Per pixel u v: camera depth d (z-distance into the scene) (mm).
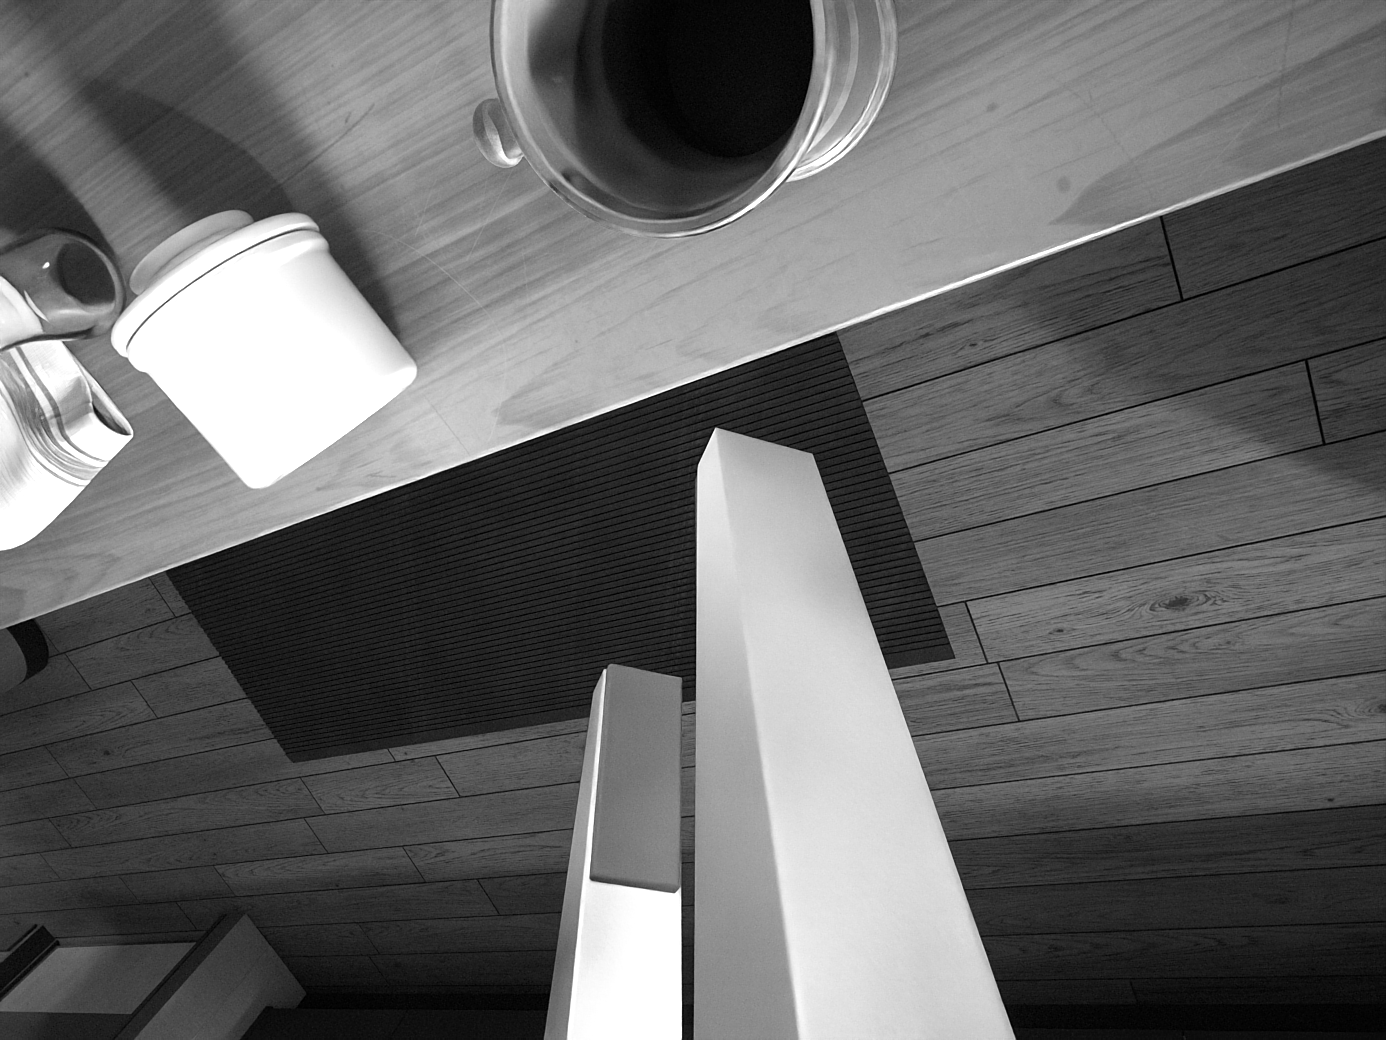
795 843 56
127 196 460
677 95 347
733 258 374
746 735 66
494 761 1783
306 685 1861
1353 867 1291
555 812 1791
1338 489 1079
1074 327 1094
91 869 2544
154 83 425
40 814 2497
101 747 2236
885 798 62
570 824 1793
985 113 322
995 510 1228
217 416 373
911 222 346
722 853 64
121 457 548
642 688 130
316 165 417
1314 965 1385
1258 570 1150
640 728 125
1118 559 1203
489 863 1934
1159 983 1497
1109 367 1101
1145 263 1039
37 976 2695
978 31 312
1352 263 975
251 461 379
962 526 1253
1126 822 1379
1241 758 1272
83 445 527
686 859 1730
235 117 420
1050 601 1260
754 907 56
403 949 2199
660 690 130
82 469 543
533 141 242
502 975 2111
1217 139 304
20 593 646
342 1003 2354
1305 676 1191
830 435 1250
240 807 2153
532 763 1749
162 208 456
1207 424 1094
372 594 1680
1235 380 1062
